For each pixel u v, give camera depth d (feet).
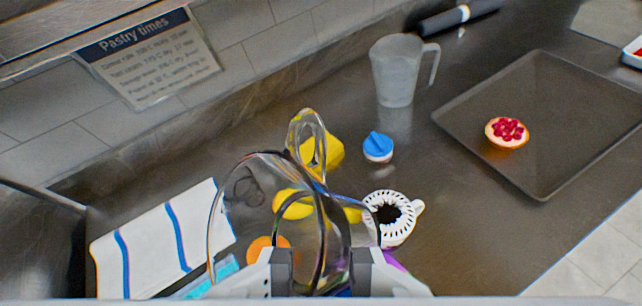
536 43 2.459
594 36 2.390
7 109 1.581
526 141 1.880
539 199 1.582
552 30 2.527
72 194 2.073
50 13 0.805
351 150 2.093
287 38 2.226
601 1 2.660
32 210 1.830
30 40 0.821
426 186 1.816
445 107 2.126
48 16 0.807
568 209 1.585
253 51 2.146
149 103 1.967
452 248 1.564
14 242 1.609
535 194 1.657
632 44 2.155
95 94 1.767
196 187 2.049
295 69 2.394
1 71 0.837
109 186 2.195
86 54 1.586
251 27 2.011
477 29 2.720
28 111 1.640
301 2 2.085
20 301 0.237
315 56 2.414
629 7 2.540
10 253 1.556
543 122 1.948
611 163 1.703
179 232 1.896
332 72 2.652
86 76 1.677
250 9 1.923
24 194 1.842
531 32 2.559
